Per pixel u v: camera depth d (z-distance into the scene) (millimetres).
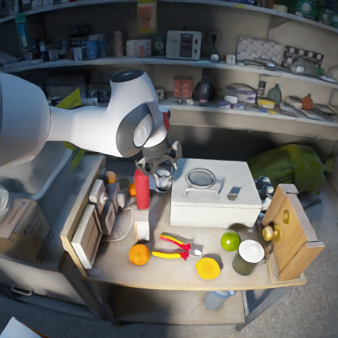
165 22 1549
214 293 860
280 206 668
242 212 740
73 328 1027
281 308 1165
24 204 559
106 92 1576
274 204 700
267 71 1405
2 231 472
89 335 1009
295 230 567
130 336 1034
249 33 1562
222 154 2304
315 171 1740
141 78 392
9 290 1005
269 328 1065
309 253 495
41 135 218
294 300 1200
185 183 795
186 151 2299
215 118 1674
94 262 653
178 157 639
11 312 1015
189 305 1036
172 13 1503
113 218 758
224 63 1439
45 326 1001
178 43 1351
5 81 171
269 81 1800
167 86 1886
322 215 1826
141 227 676
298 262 522
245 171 869
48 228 645
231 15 1486
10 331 442
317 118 1607
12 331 444
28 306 1079
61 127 371
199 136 2185
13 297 1025
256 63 1477
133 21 1546
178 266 663
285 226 629
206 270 633
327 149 2193
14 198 570
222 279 627
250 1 1168
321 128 1661
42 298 1063
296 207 595
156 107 454
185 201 722
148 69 1795
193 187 780
